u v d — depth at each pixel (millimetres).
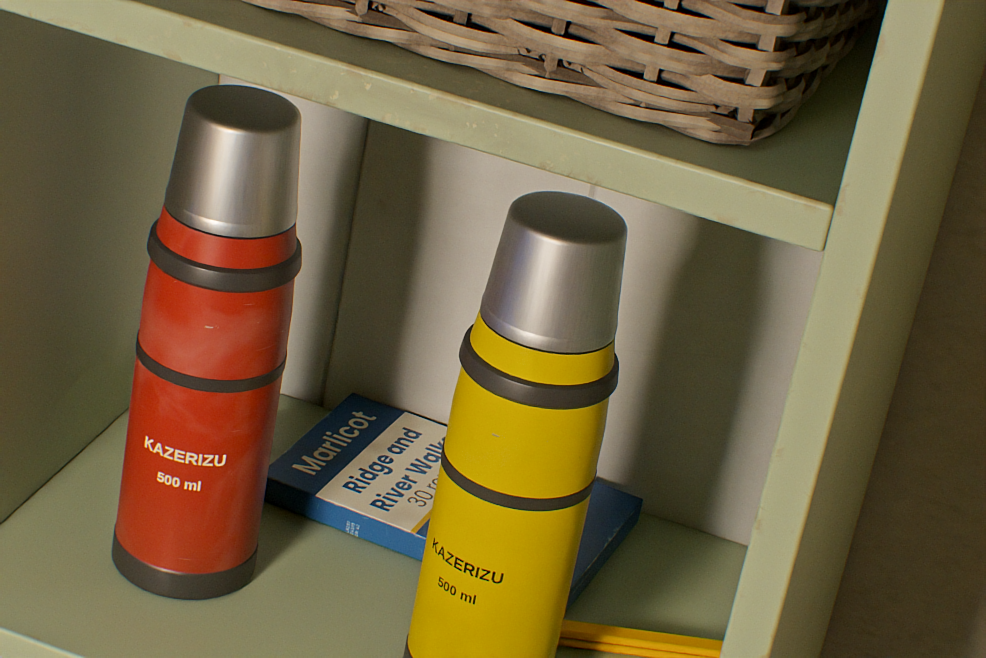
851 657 1347
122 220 1256
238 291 1116
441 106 968
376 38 998
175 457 1155
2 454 1199
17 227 1138
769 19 935
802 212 935
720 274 1273
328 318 1362
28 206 1142
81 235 1211
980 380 1260
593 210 1071
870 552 1319
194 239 1111
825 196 938
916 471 1292
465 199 1305
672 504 1334
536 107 969
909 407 1279
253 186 1101
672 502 1334
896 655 1337
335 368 1373
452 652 1131
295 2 1005
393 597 1225
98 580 1195
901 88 902
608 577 1275
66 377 1247
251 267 1116
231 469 1163
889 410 1284
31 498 1250
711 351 1291
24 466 1230
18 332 1174
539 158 963
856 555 1322
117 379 1316
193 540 1175
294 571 1231
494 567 1106
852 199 925
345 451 1313
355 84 977
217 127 1091
